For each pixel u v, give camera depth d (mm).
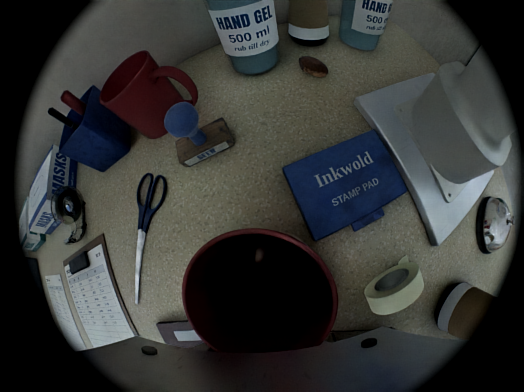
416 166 164
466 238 143
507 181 678
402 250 159
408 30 312
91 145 174
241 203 193
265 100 220
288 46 244
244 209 192
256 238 180
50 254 224
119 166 231
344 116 203
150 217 200
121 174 227
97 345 154
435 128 131
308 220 167
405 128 175
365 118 196
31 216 164
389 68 215
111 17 121
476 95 75
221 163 207
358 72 217
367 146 176
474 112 85
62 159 213
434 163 152
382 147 174
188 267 88
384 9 139
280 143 204
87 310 175
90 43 132
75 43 110
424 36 331
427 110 137
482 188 140
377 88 208
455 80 100
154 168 219
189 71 257
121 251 198
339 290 160
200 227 193
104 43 151
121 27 148
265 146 205
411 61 215
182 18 193
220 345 80
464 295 96
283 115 212
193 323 80
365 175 169
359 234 171
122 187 221
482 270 122
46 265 221
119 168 230
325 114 206
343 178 172
